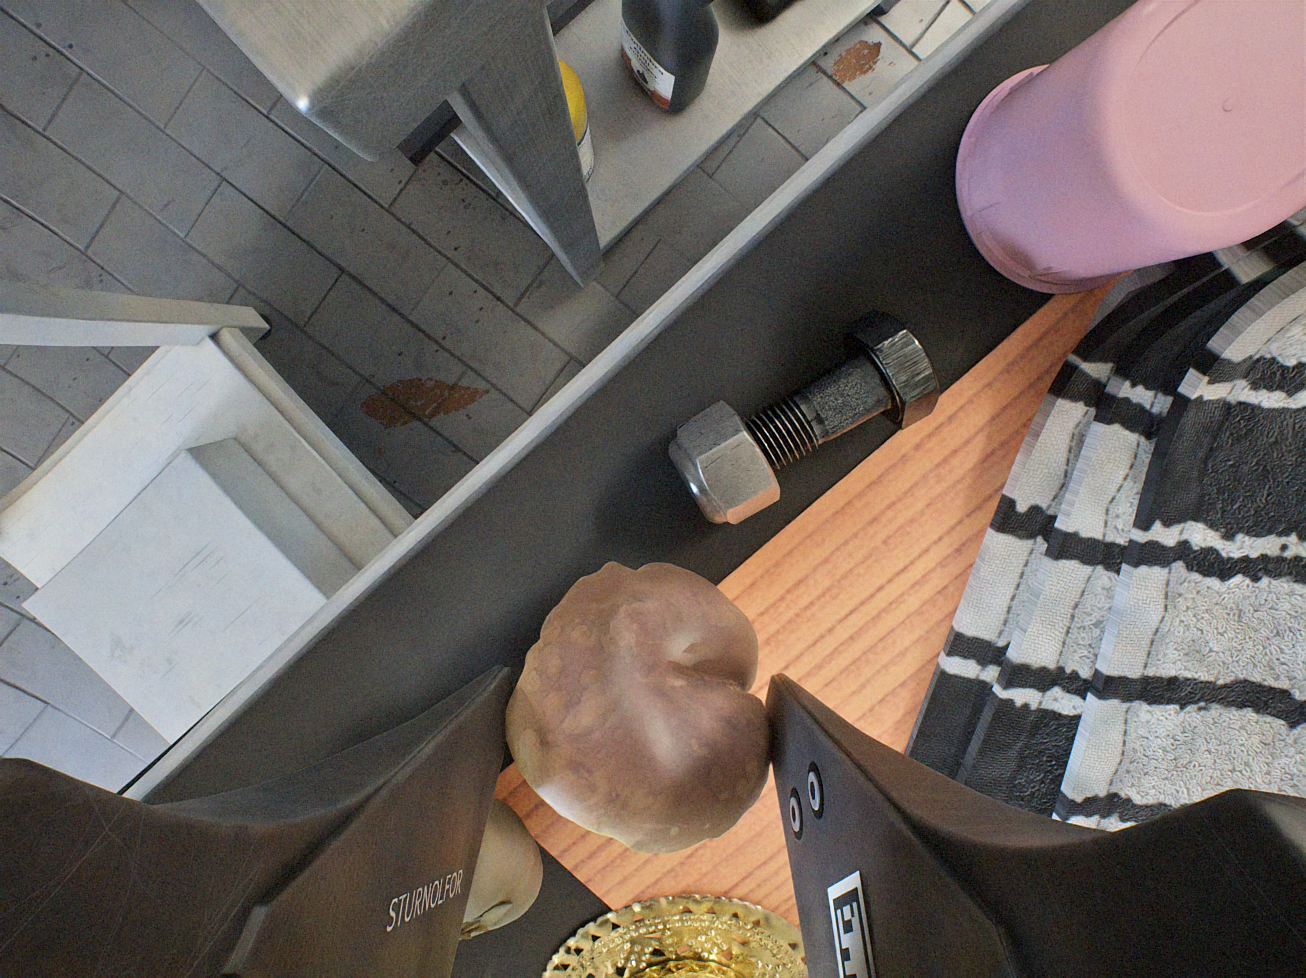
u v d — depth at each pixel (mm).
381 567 125
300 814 65
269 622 750
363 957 75
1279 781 161
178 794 169
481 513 160
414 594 163
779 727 133
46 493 815
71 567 730
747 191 932
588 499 160
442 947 105
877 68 912
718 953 181
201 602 743
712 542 163
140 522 725
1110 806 161
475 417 969
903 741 173
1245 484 148
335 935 68
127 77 875
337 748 169
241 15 113
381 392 959
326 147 901
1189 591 152
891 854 78
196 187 901
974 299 156
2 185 893
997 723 160
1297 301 127
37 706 1016
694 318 154
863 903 86
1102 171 109
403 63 126
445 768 102
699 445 140
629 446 159
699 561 164
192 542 731
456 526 160
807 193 152
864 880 87
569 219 503
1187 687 156
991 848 59
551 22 687
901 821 76
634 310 953
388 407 962
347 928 71
